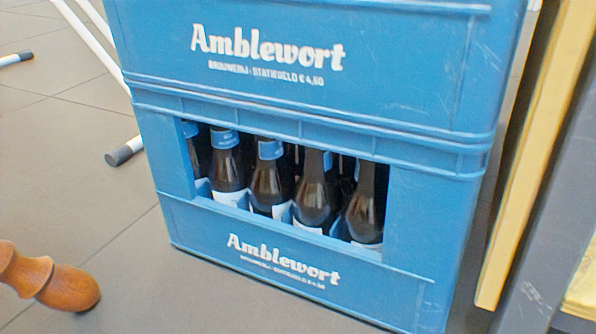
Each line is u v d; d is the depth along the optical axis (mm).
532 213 351
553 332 479
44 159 842
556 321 377
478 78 292
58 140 907
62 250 619
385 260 425
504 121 914
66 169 807
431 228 377
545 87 270
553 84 267
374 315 478
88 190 746
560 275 342
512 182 315
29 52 1378
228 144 494
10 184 770
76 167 812
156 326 503
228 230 523
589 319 360
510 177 332
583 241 318
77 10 2004
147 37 416
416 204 371
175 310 521
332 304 502
